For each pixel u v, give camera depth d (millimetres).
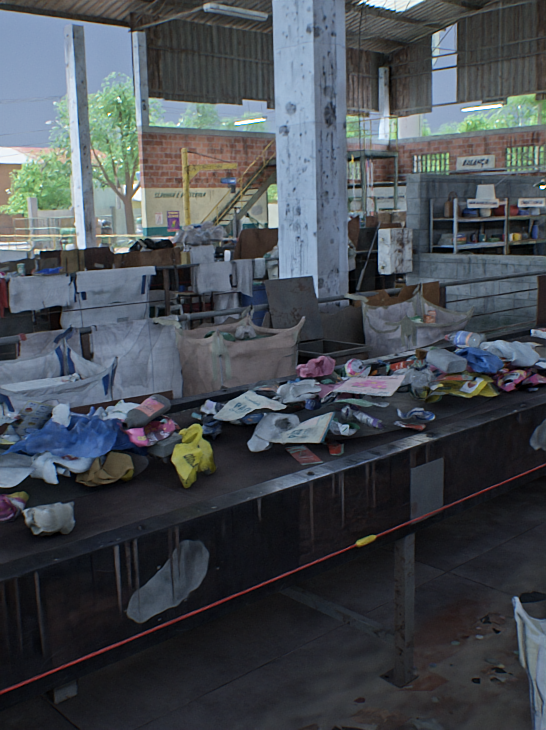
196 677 3011
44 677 1932
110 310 10361
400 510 2781
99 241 30508
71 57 21895
